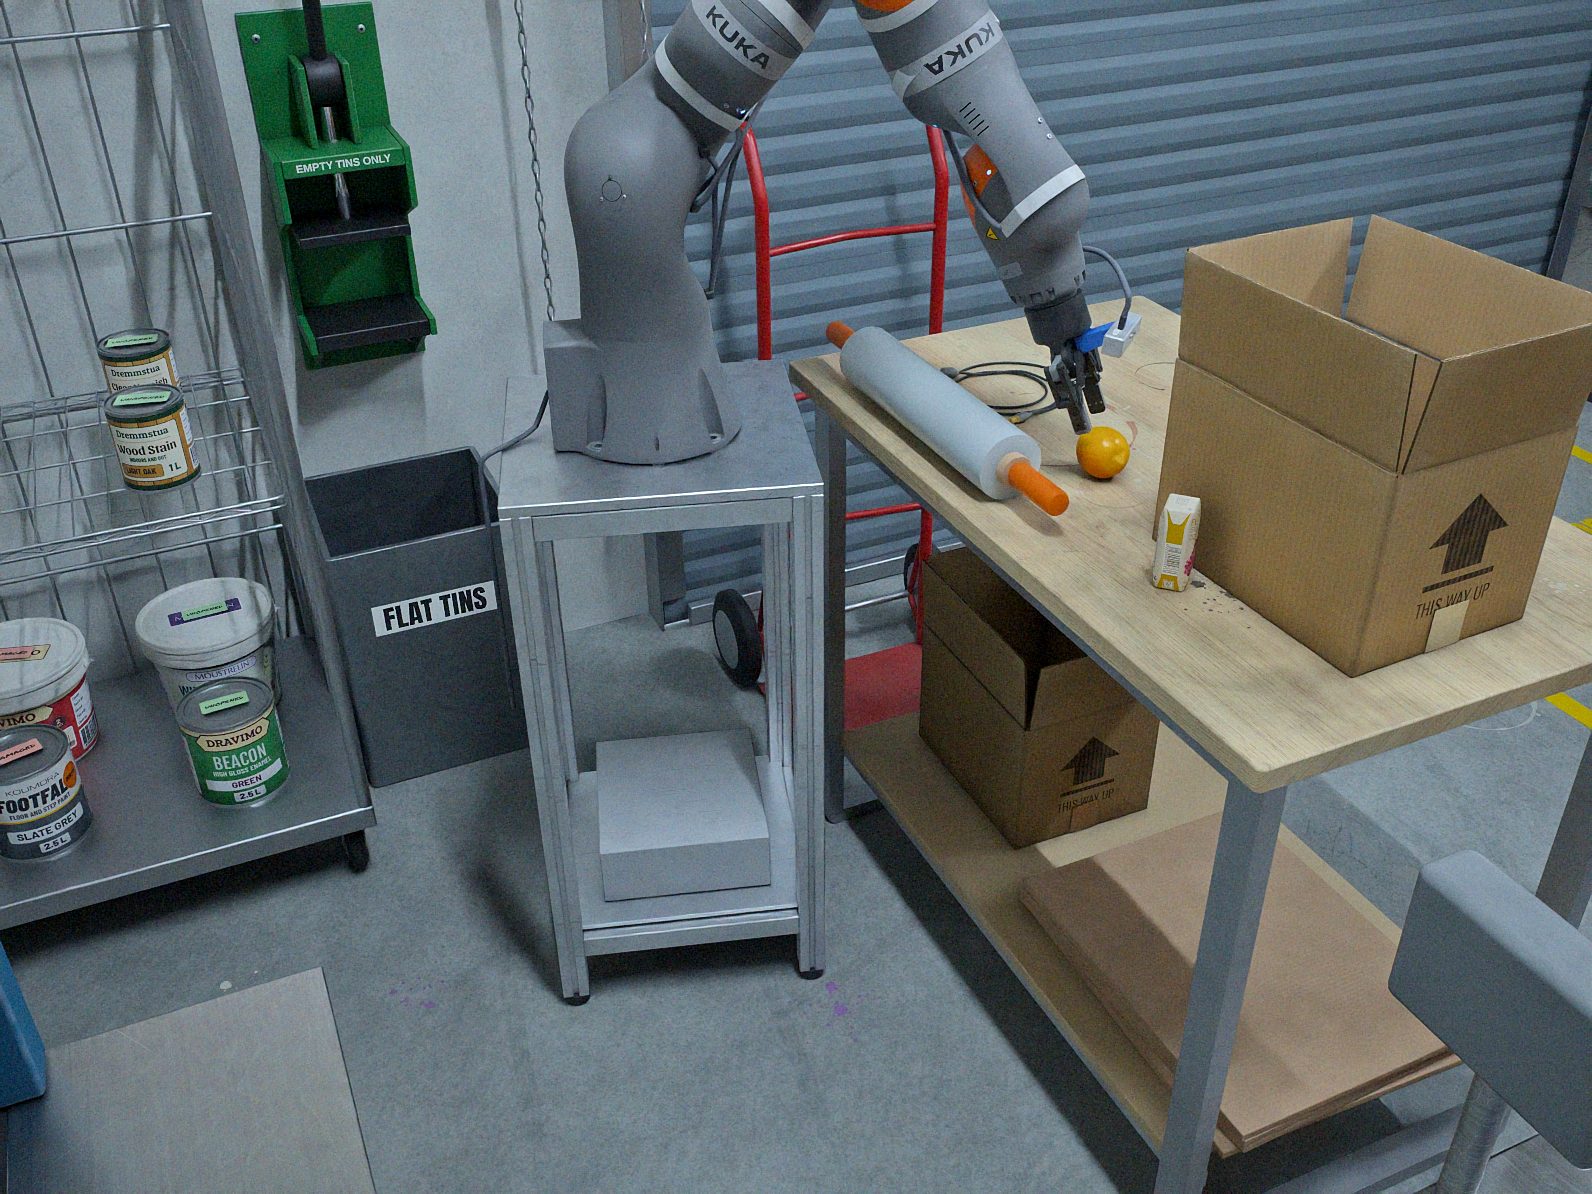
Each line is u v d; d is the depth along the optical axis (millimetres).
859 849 2604
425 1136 2101
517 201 2716
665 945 2263
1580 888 1815
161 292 2538
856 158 2896
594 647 3165
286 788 2512
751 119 1909
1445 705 1469
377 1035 2261
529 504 1839
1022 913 2183
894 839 2625
